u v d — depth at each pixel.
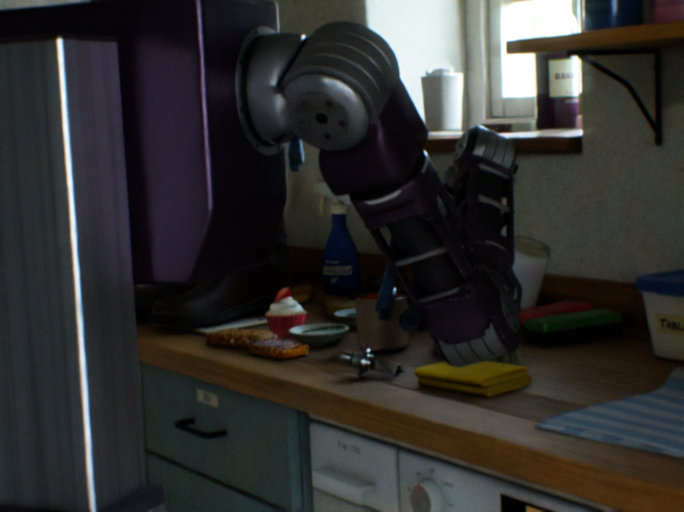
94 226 1.165
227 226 1.239
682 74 1.968
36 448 1.185
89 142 1.158
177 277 1.223
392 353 1.957
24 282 1.168
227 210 1.227
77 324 1.150
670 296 1.779
